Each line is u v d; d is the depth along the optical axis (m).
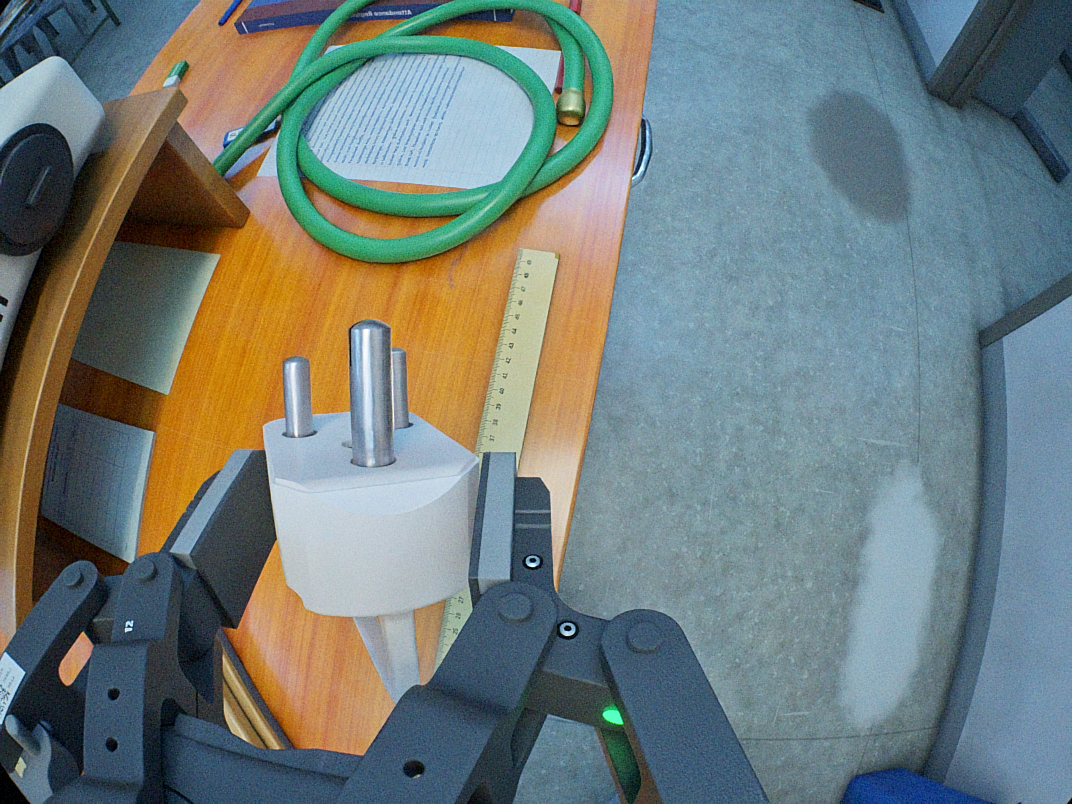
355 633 0.312
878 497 1.062
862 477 1.075
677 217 1.240
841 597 1.009
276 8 0.448
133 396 0.355
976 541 1.020
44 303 0.214
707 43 1.412
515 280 0.364
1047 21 0.835
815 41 1.436
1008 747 0.615
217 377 0.357
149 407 0.352
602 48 0.390
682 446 1.103
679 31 1.426
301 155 0.386
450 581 0.109
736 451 1.097
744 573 1.032
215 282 0.378
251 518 0.106
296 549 0.096
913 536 1.035
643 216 1.241
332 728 0.294
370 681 0.304
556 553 0.325
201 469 0.340
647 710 0.061
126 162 0.236
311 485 0.094
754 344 1.156
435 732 0.054
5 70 1.948
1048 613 0.680
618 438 1.109
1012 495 0.923
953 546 1.022
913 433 1.096
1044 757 0.476
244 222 0.389
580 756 0.940
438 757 0.051
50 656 0.055
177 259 0.385
